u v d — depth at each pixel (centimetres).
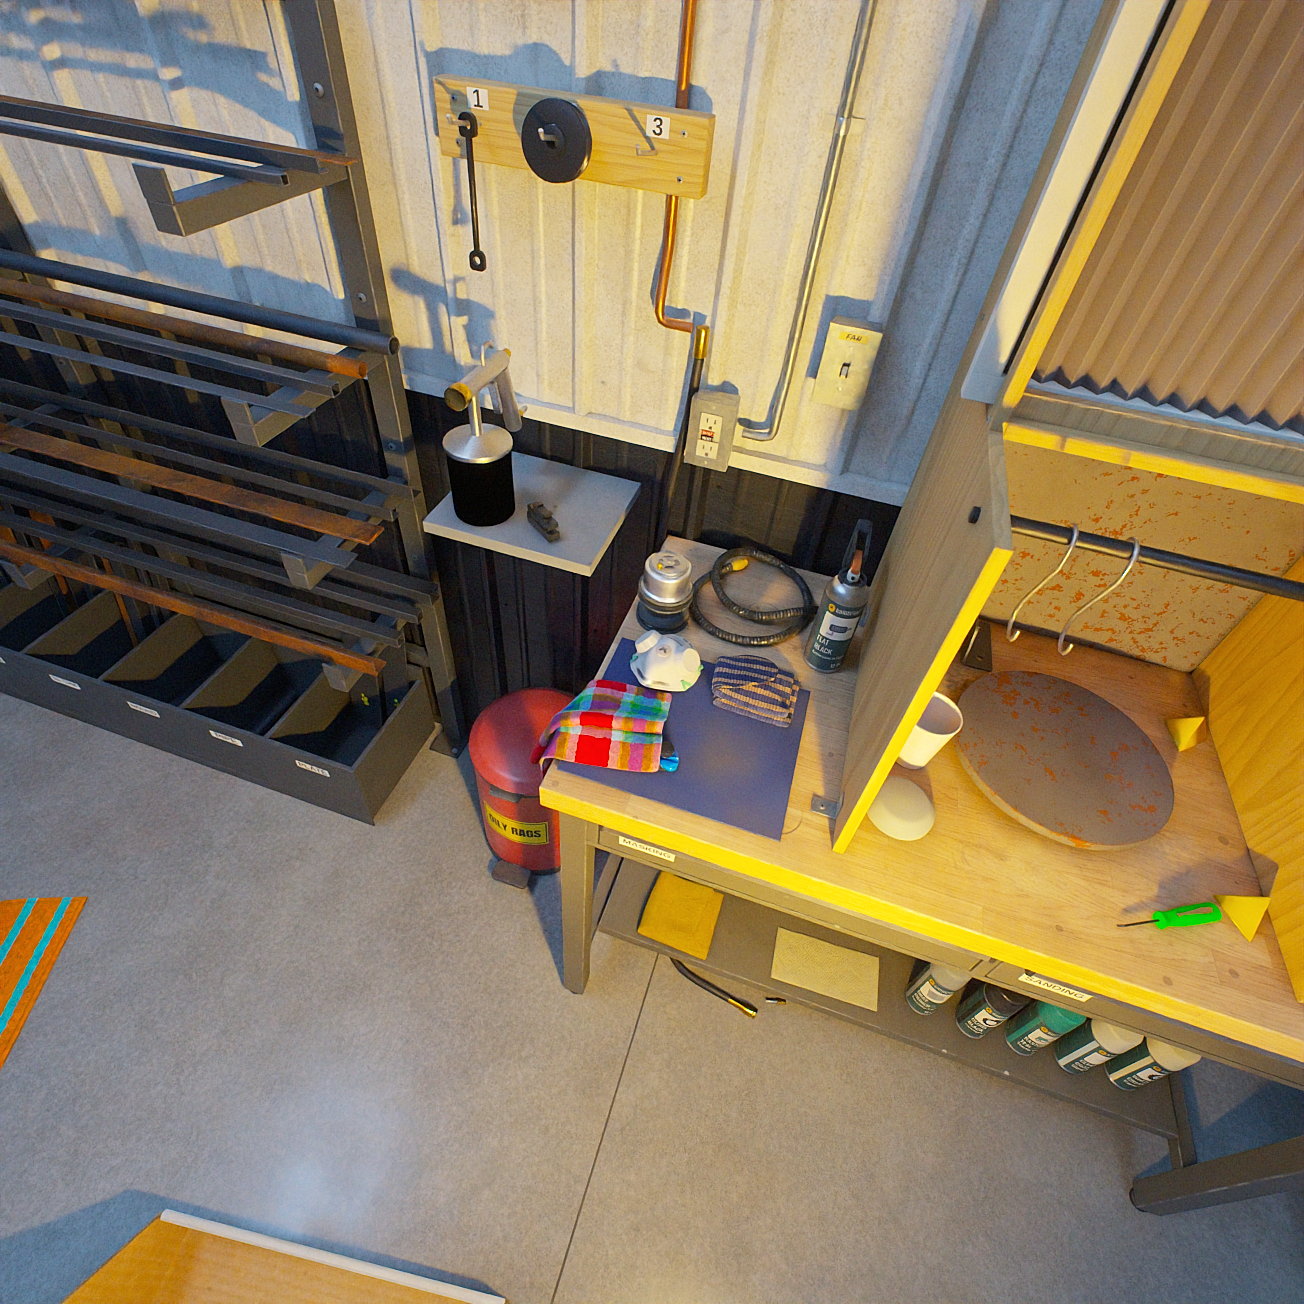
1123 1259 133.6
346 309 125.1
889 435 111.0
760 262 100.2
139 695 176.9
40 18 108.4
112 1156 133.2
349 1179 133.5
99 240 133.3
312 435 149.9
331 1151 136.2
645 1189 135.7
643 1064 150.6
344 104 99.5
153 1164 132.9
